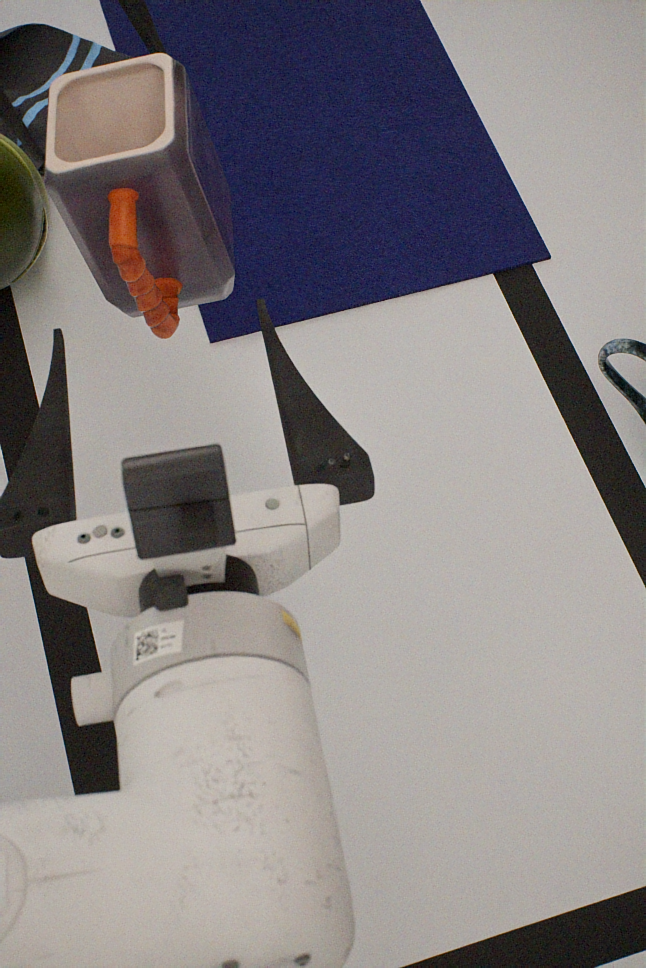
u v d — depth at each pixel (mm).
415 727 694
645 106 939
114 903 395
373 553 749
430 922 642
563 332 833
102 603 516
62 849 405
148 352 825
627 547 751
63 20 988
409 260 860
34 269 861
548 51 970
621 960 633
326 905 403
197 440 790
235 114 931
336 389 810
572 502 767
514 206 885
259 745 429
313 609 731
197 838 406
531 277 856
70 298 848
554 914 644
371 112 932
